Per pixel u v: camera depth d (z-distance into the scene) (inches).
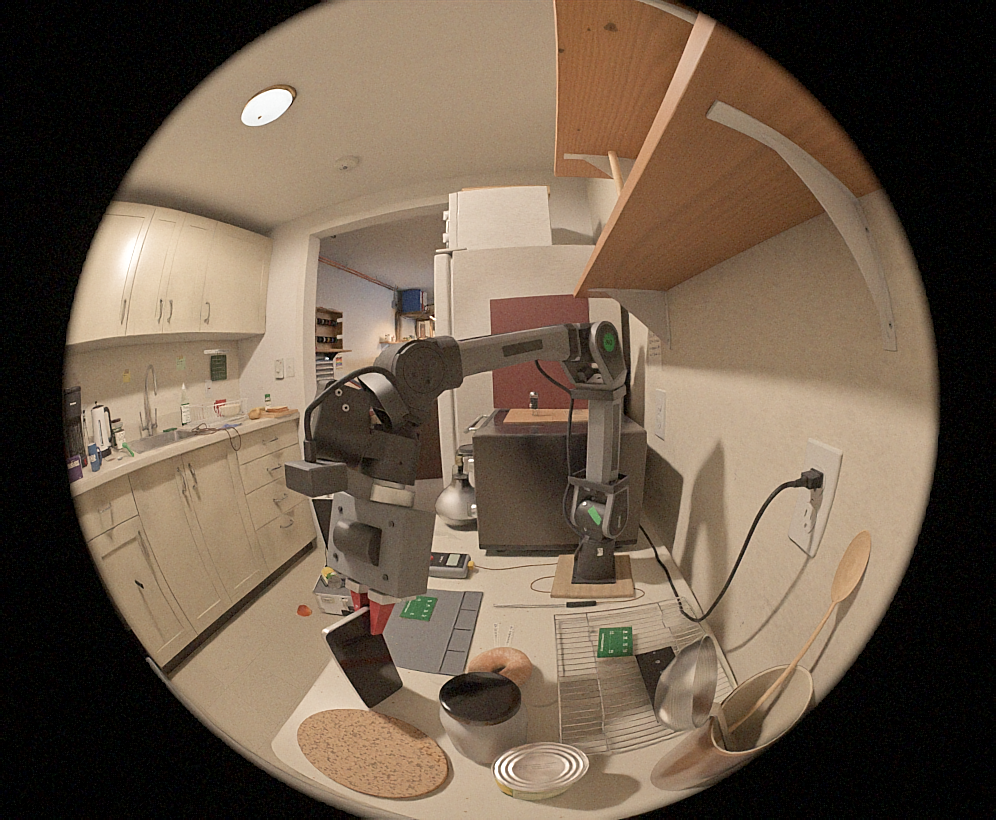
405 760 6.40
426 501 115.58
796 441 10.86
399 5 8.42
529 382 37.53
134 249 19.38
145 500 24.20
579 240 63.36
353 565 11.86
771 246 11.03
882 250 2.46
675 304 26.30
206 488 41.89
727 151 5.56
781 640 7.32
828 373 8.29
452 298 44.68
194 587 30.24
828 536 7.03
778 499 11.91
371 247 105.78
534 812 2.78
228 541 44.88
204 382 61.03
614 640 15.21
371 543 11.25
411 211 67.38
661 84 12.60
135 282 23.54
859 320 5.55
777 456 12.49
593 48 10.17
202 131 14.59
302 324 70.97
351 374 11.09
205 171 27.55
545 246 42.22
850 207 3.17
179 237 34.02
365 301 147.09
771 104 2.09
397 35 16.04
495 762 5.35
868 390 5.43
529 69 27.75
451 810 2.85
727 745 2.62
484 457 26.54
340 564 12.13
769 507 12.65
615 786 3.88
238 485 51.21
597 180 49.60
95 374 17.12
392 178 60.72
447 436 46.32
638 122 19.31
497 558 27.29
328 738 6.36
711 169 6.97
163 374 45.00
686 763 2.69
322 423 11.13
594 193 54.37
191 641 21.57
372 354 156.43
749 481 15.17
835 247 5.88
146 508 23.82
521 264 42.82
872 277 3.46
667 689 4.29
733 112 3.45
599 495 25.98
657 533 31.16
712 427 20.62
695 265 18.48
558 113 19.93
